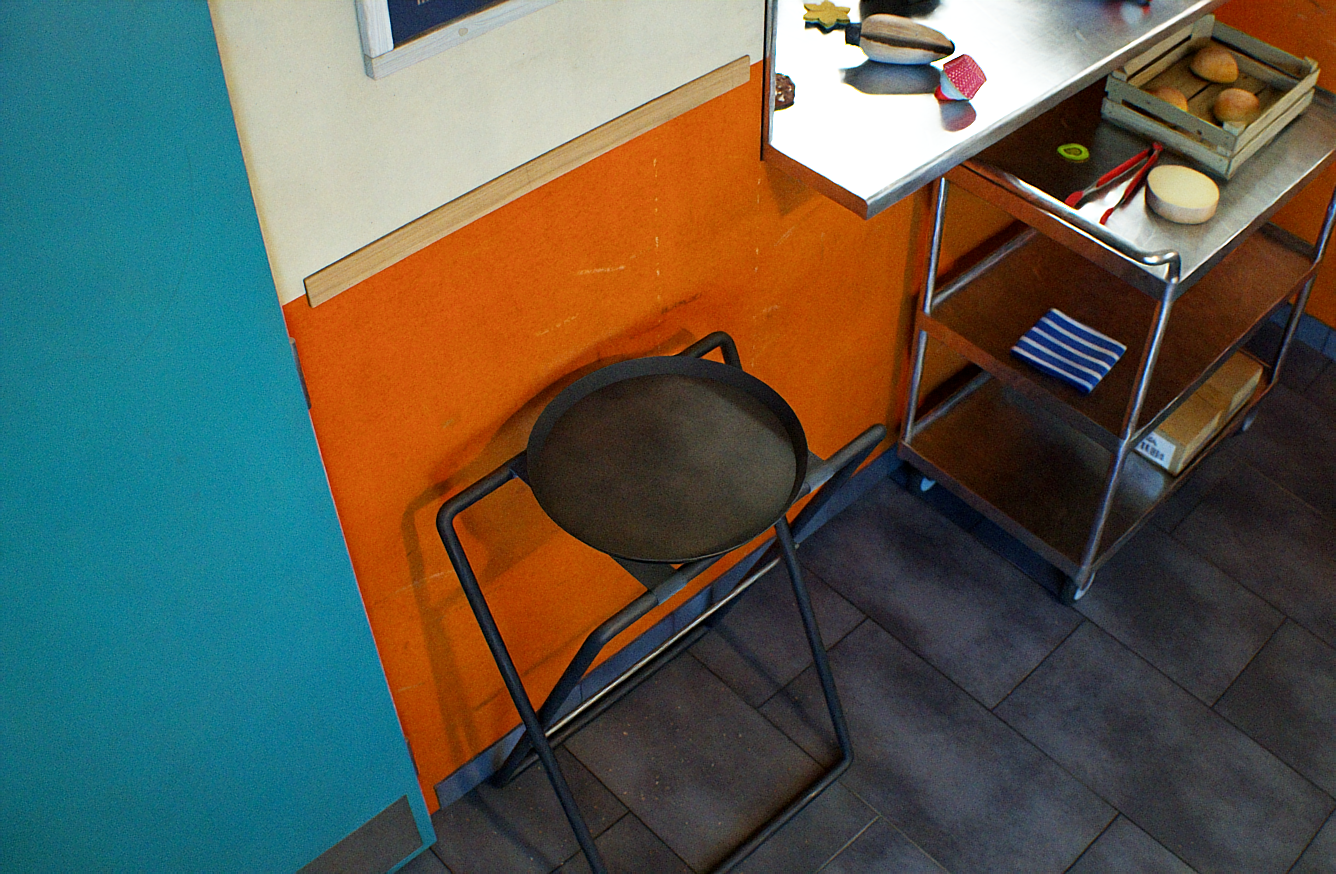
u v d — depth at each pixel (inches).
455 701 83.65
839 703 88.64
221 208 49.92
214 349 53.30
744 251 79.74
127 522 54.60
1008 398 107.70
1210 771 89.72
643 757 92.02
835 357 94.23
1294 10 105.06
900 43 79.22
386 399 65.21
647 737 93.16
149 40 43.82
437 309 64.43
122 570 55.73
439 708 82.81
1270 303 95.97
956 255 99.02
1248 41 92.17
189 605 59.77
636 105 66.47
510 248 65.73
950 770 90.75
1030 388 89.32
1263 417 114.27
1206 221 81.48
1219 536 104.82
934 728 93.19
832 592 101.84
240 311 53.26
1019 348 91.86
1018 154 86.44
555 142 63.94
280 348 55.84
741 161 74.88
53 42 41.21
